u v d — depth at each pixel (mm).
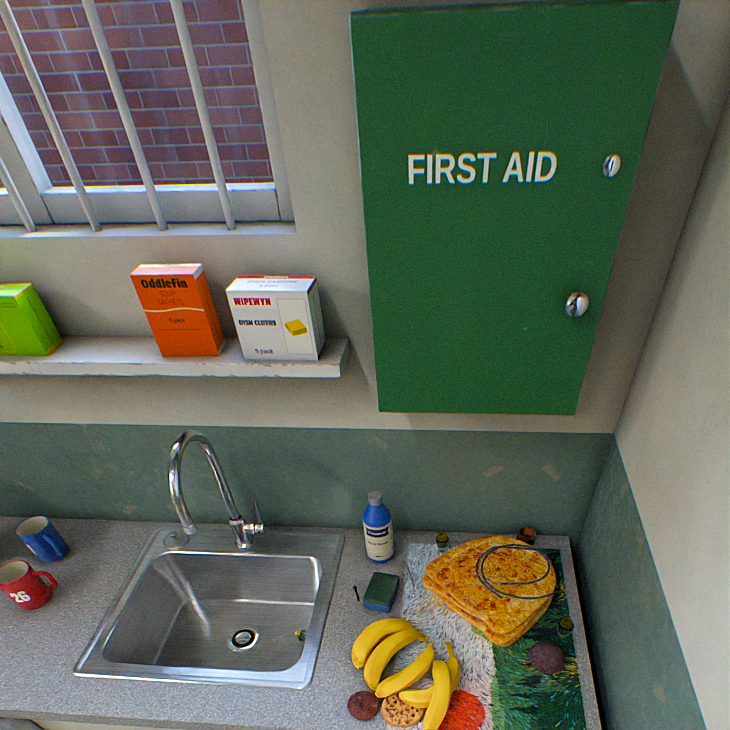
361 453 1146
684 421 736
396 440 1112
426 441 1108
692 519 698
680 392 754
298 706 1002
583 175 626
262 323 847
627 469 963
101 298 929
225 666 1273
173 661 1287
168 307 850
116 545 1317
